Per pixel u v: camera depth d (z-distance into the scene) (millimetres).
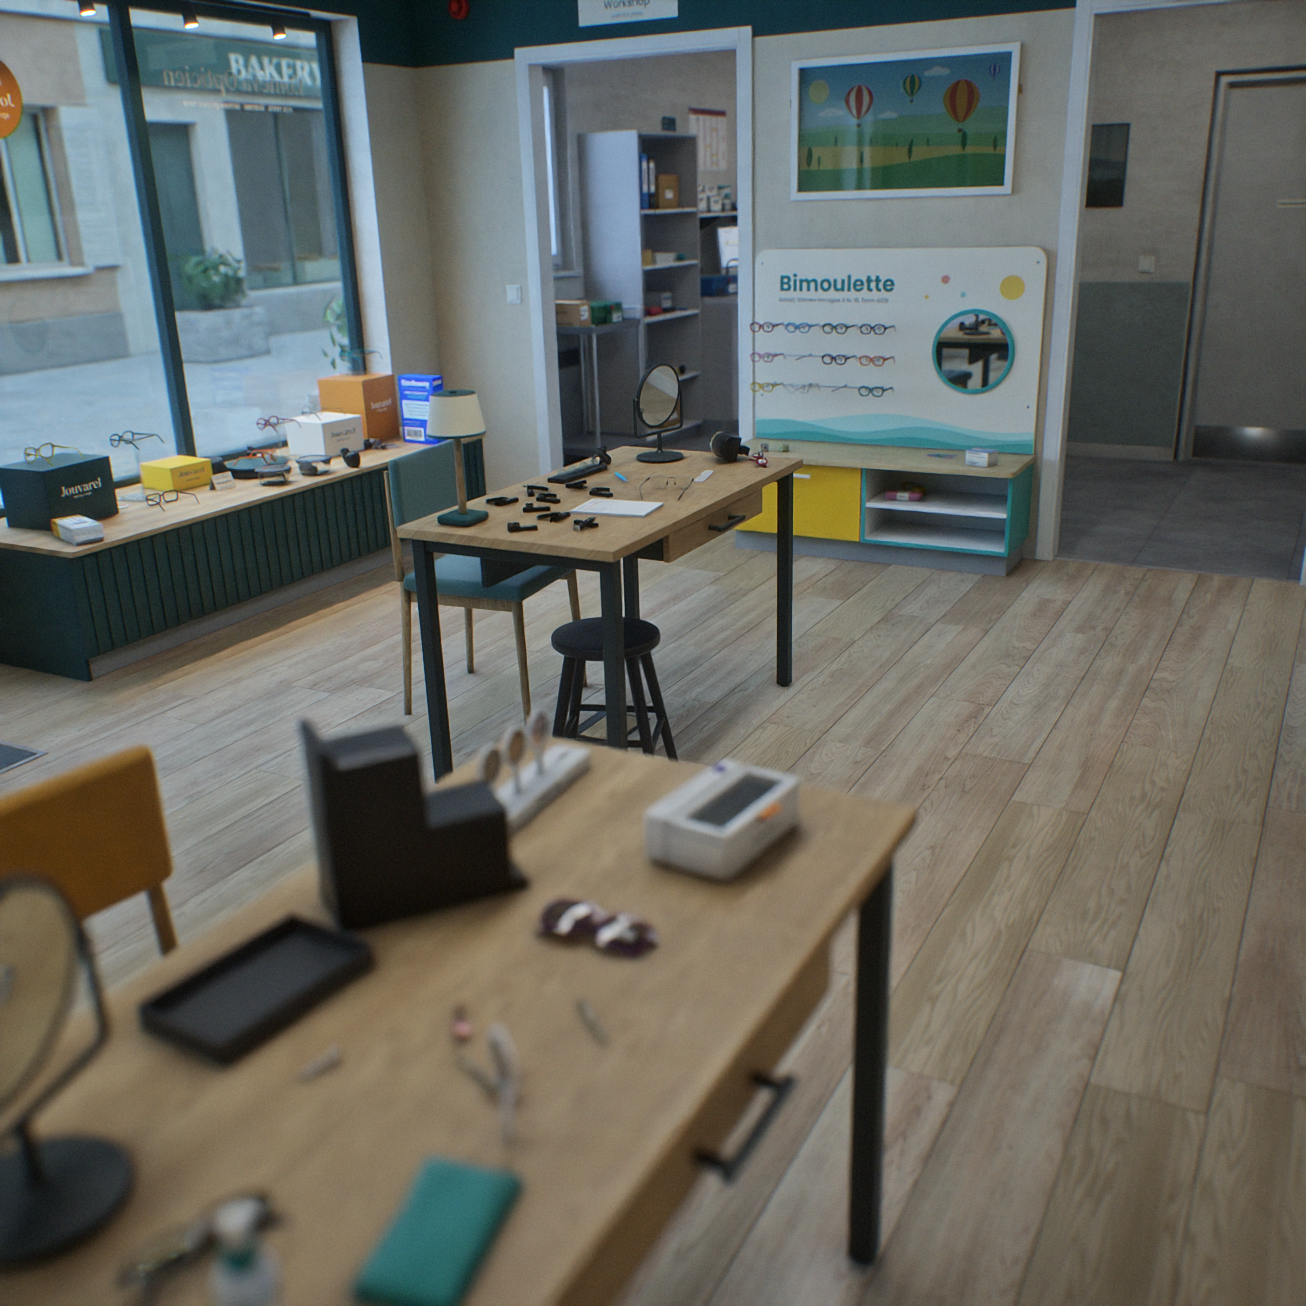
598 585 5413
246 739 3954
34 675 4562
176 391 5469
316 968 1404
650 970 1388
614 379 8009
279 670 4536
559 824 1718
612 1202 1069
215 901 3034
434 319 6676
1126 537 5891
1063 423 5376
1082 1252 1961
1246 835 3188
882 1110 1870
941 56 5117
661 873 1586
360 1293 980
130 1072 1250
